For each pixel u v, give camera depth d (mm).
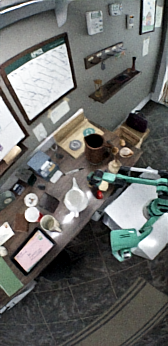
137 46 1027
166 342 838
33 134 879
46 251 771
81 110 1068
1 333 1053
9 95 592
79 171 959
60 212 873
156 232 870
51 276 996
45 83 689
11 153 771
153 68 1586
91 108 1175
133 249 1281
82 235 1522
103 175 708
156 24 941
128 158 956
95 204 868
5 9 175
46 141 989
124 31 786
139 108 2035
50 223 846
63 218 857
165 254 1325
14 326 1115
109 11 564
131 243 465
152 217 830
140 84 1595
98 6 500
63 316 1174
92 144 940
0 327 1096
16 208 910
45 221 821
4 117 636
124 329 1032
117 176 689
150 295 1166
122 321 1082
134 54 1086
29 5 310
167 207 705
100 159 888
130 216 935
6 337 1029
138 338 946
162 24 1003
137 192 989
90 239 1497
